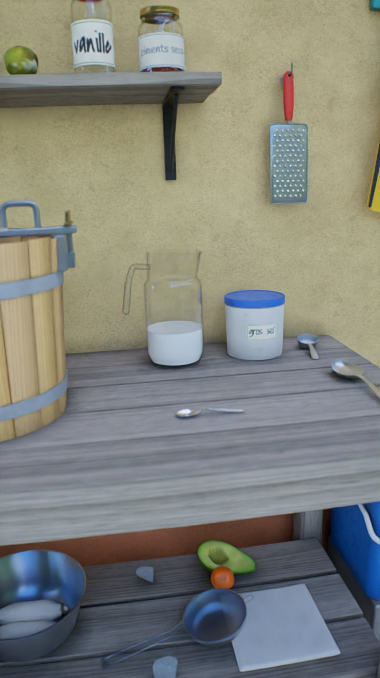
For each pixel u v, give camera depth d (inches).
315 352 43.13
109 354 46.17
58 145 42.43
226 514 28.37
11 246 27.26
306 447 27.72
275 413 32.36
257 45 42.54
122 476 25.49
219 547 47.92
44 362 30.73
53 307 30.97
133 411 33.49
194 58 42.13
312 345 44.39
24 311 28.73
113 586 45.95
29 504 24.70
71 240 31.93
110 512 27.31
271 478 26.23
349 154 46.05
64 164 42.89
